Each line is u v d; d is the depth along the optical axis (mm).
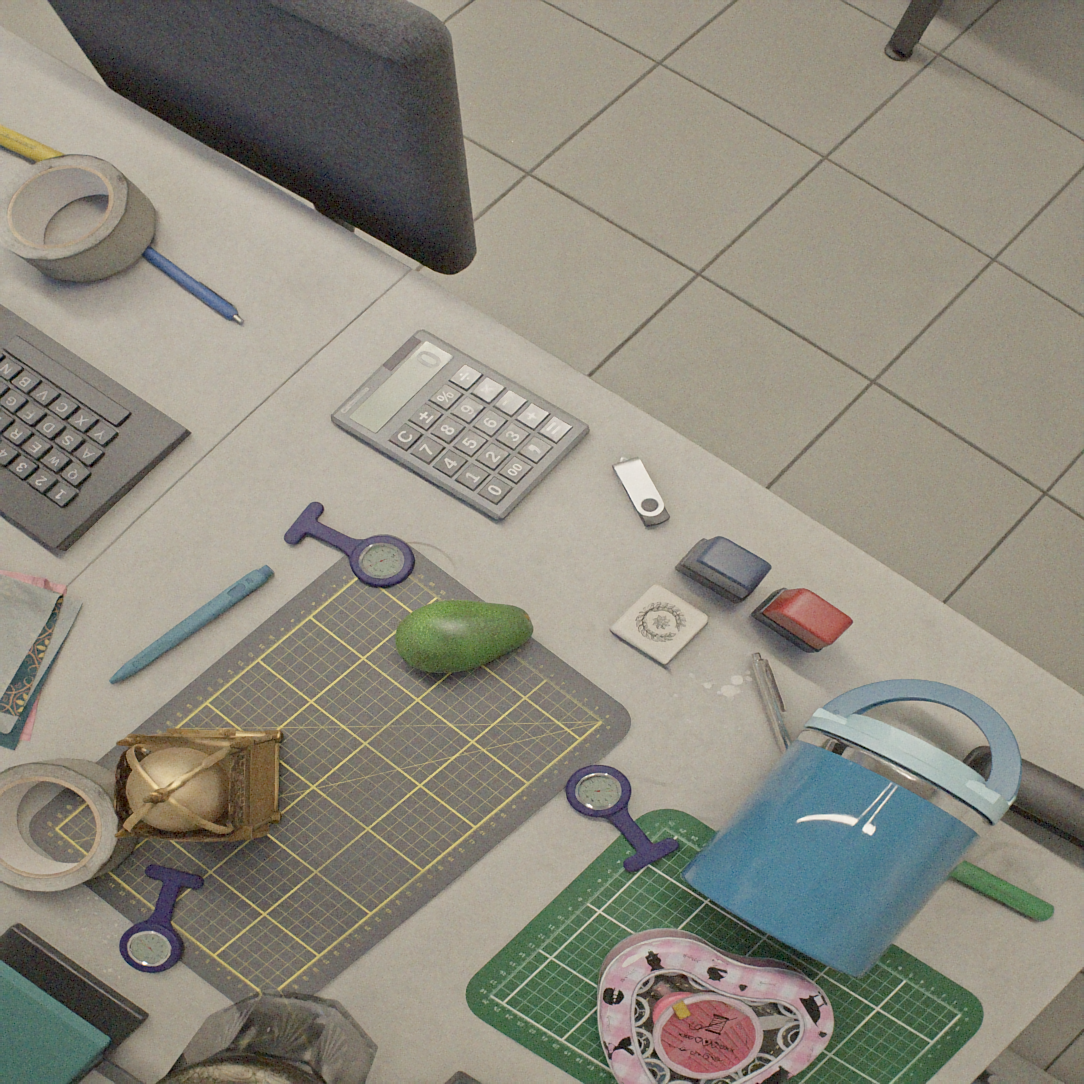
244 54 722
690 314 1610
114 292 841
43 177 804
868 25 1685
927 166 1649
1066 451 1585
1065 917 776
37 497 798
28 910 774
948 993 766
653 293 1615
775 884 652
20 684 790
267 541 813
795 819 669
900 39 1623
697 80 1667
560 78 1666
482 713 793
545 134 1651
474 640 746
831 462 1580
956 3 1693
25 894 775
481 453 808
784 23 1684
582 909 774
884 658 803
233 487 819
